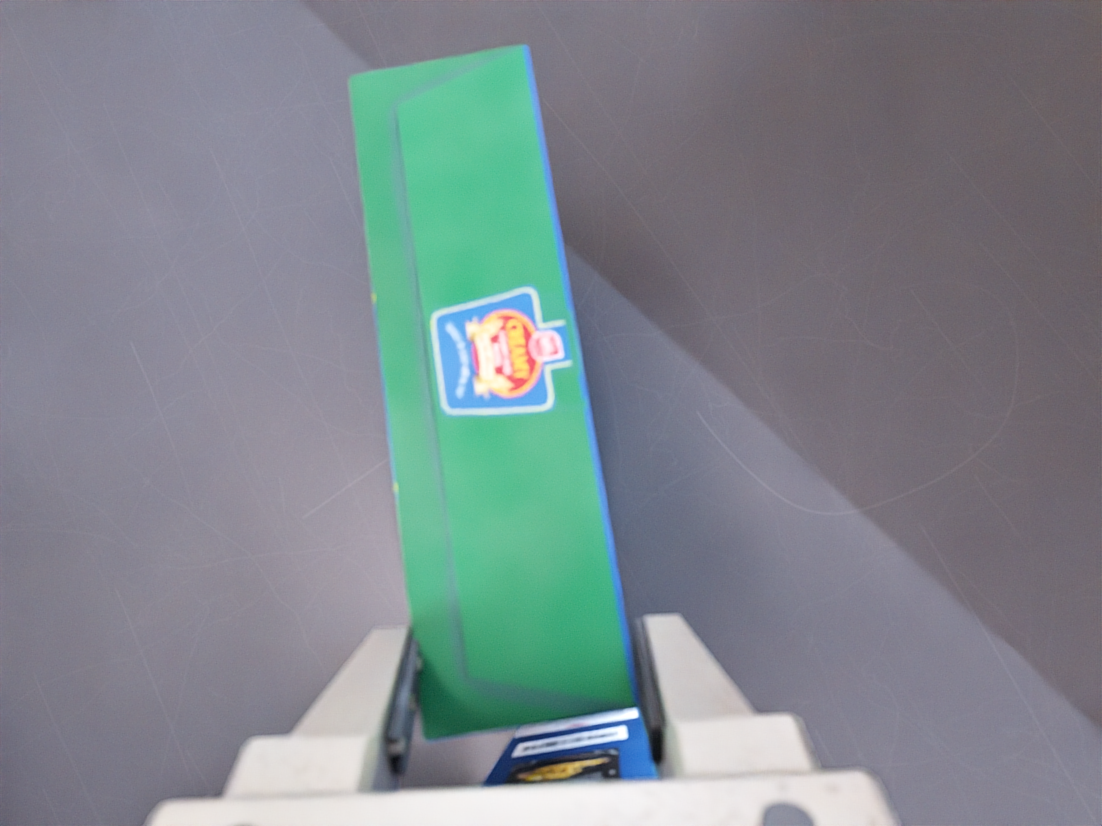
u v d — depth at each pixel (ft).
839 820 0.279
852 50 0.979
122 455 0.935
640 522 0.878
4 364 0.969
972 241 0.918
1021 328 0.893
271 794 0.332
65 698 0.881
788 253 0.930
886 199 0.936
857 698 0.826
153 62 1.044
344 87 1.016
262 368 0.945
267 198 0.991
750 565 0.860
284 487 0.913
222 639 0.883
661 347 0.917
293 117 1.013
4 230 1.007
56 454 0.941
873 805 0.284
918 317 0.904
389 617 0.875
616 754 0.572
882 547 0.855
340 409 0.928
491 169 0.508
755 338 0.912
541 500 0.462
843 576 0.851
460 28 1.023
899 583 0.846
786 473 0.878
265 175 0.998
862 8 0.990
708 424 0.895
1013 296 0.902
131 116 1.029
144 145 1.019
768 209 0.943
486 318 0.487
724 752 0.342
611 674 0.440
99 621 0.896
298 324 0.954
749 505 0.874
